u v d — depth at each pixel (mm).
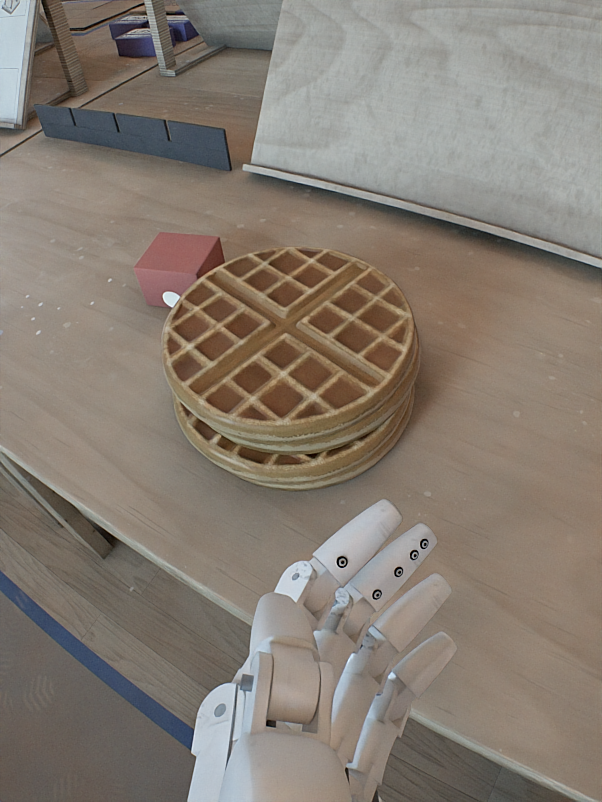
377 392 315
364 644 171
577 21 420
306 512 350
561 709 259
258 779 69
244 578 325
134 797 902
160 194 625
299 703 86
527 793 857
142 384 433
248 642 1092
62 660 1081
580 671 270
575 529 325
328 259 401
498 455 365
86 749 962
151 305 494
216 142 615
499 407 391
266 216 573
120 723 994
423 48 494
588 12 414
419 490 354
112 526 354
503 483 351
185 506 359
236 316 366
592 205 461
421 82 505
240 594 318
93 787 914
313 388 323
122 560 1229
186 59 932
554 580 306
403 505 348
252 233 554
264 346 349
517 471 356
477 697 269
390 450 375
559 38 432
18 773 929
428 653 177
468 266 495
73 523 1083
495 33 458
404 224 545
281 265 401
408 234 533
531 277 480
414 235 532
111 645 1101
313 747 78
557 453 362
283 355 342
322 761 74
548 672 273
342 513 348
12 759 947
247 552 335
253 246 539
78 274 537
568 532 324
